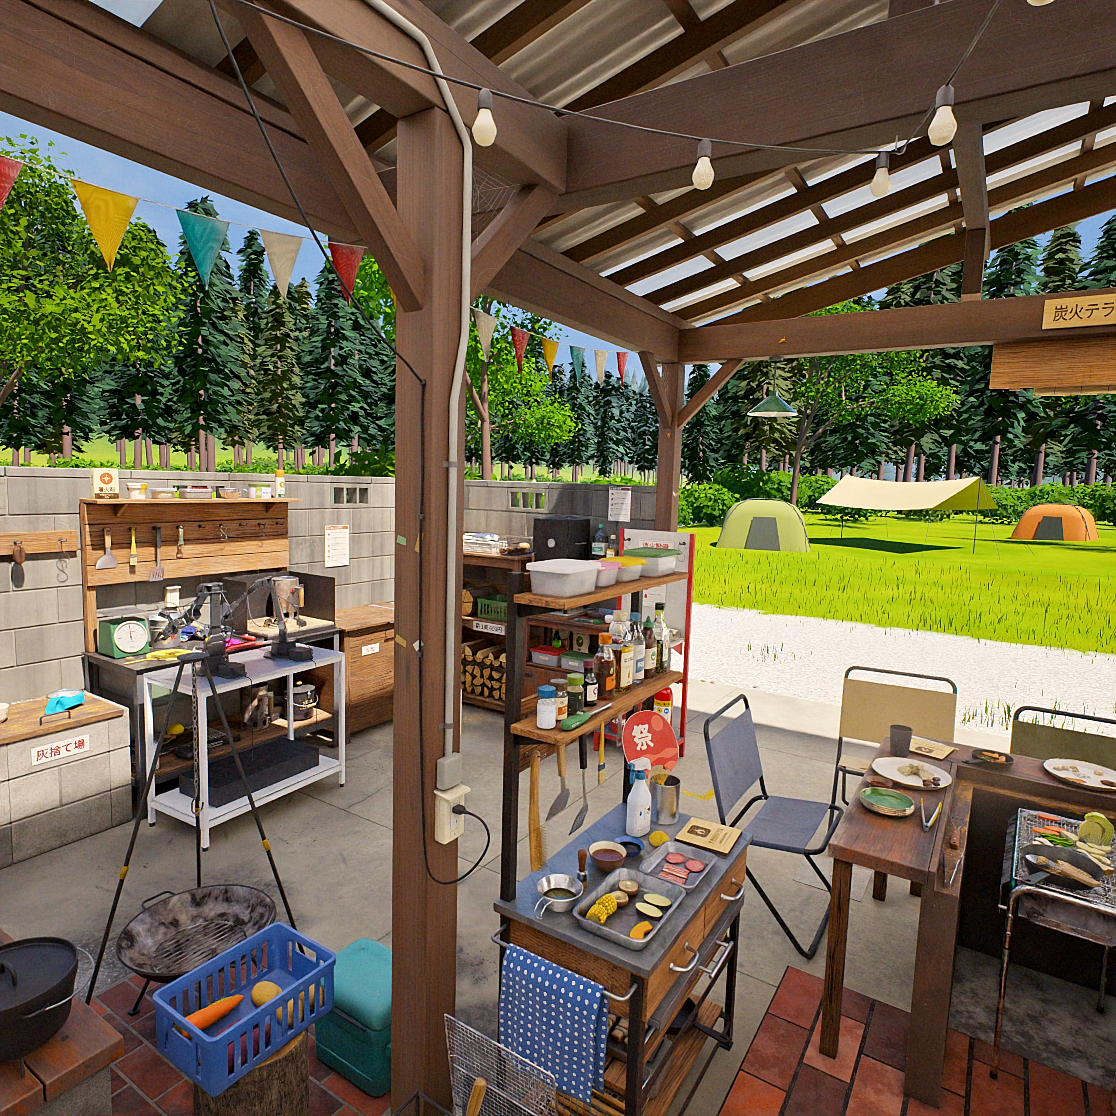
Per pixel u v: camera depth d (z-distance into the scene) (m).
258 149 2.004
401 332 1.598
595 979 1.684
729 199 3.363
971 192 3.191
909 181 3.528
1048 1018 2.446
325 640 4.773
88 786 3.433
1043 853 2.231
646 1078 1.938
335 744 4.682
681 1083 2.009
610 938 1.675
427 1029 1.730
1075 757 3.086
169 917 2.409
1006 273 44.350
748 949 2.766
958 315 3.694
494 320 3.040
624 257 3.824
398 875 1.732
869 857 2.119
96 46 1.644
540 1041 1.672
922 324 3.787
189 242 1.918
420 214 1.542
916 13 1.463
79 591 3.830
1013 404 44.371
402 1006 1.758
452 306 1.592
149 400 46.345
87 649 3.850
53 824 3.317
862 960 2.722
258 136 2.001
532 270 3.149
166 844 3.409
